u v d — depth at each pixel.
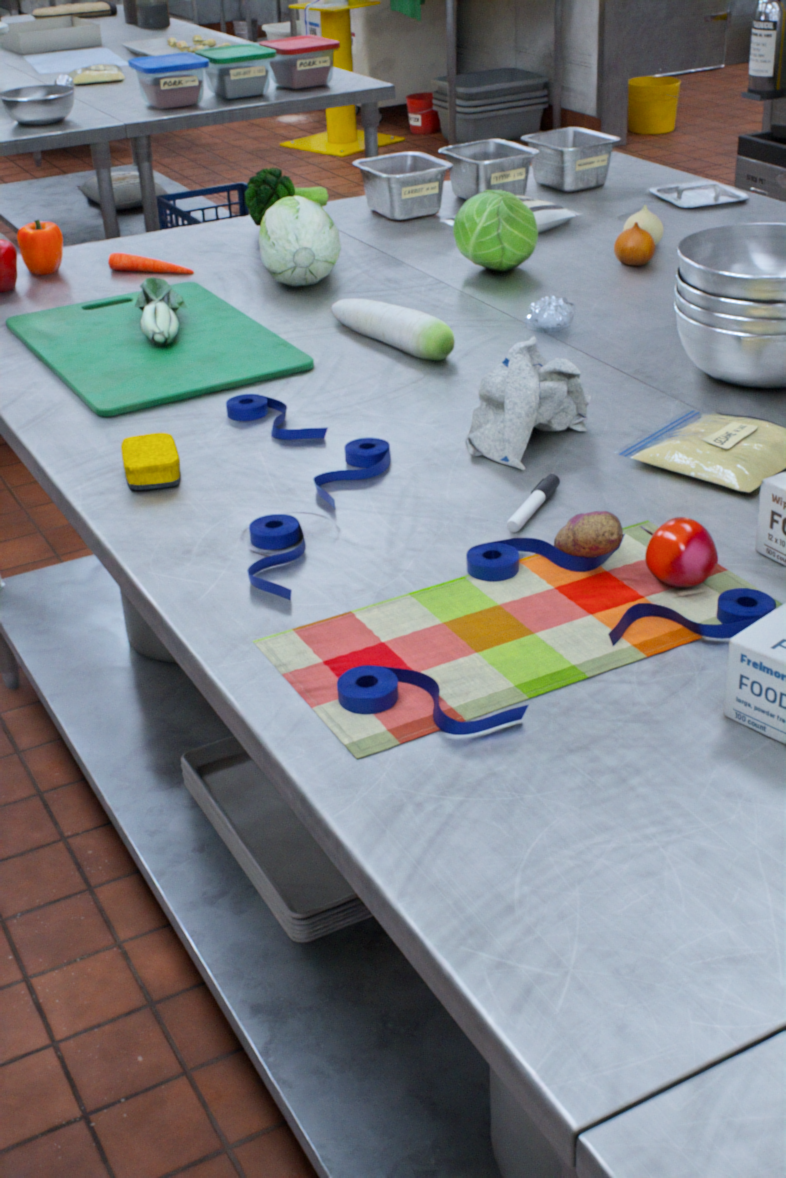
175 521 1.738
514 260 2.523
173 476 1.819
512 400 1.828
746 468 1.740
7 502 3.924
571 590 1.550
